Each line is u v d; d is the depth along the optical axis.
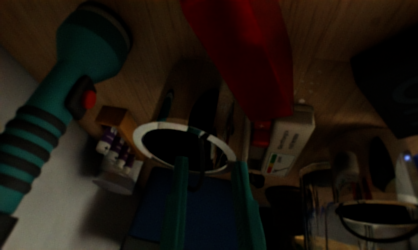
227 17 0.080
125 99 0.252
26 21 0.184
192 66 0.170
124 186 0.343
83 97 0.135
